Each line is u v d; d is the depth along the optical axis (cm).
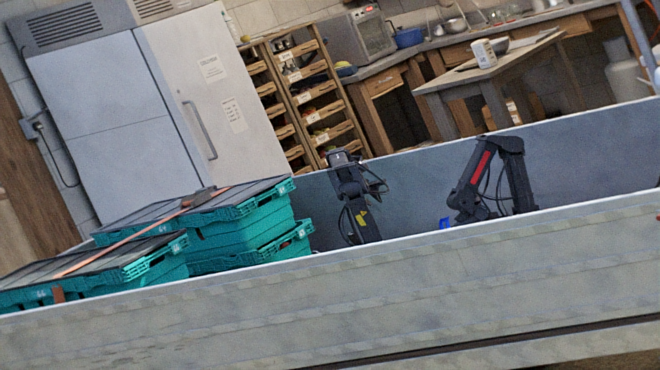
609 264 408.3
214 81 859.3
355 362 448.3
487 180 515.5
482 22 1141.8
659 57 731.4
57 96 852.8
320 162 975.8
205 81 852.5
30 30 845.2
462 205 497.6
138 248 521.1
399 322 438.8
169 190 845.3
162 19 840.6
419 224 595.3
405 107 1191.8
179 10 852.6
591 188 564.0
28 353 493.8
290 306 450.9
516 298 422.4
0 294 516.2
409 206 594.4
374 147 1035.1
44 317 486.7
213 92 855.9
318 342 451.3
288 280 447.6
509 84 960.4
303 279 446.2
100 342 481.5
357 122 1025.5
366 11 1077.5
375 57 1070.8
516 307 423.3
